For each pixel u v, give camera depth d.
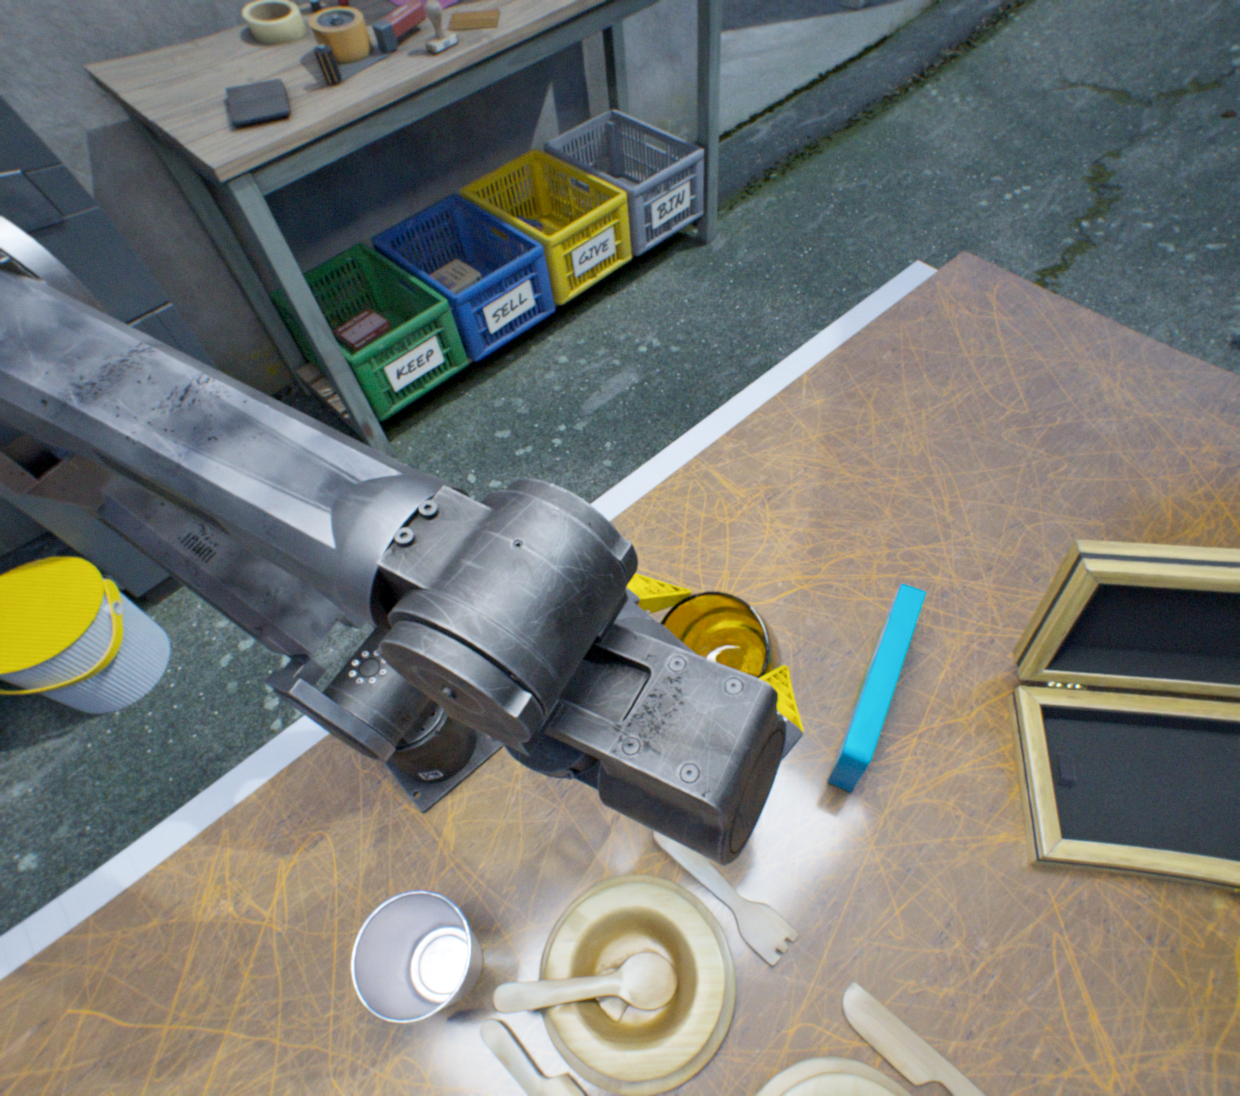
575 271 2.025
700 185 2.171
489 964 0.511
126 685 1.549
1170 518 0.675
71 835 1.444
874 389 0.787
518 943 0.517
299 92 1.381
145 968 0.523
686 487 0.731
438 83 1.455
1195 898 0.507
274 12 1.526
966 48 2.958
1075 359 0.793
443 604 0.213
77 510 1.442
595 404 2.003
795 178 2.534
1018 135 2.599
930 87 2.822
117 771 1.509
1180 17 2.865
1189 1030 0.471
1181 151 2.455
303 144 1.346
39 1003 0.521
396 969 0.494
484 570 0.218
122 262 1.257
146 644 1.575
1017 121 2.648
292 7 1.503
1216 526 0.667
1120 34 2.876
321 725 0.477
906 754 0.572
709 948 0.476
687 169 2.109
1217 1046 0.468
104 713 1.583
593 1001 0.479
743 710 0.246
